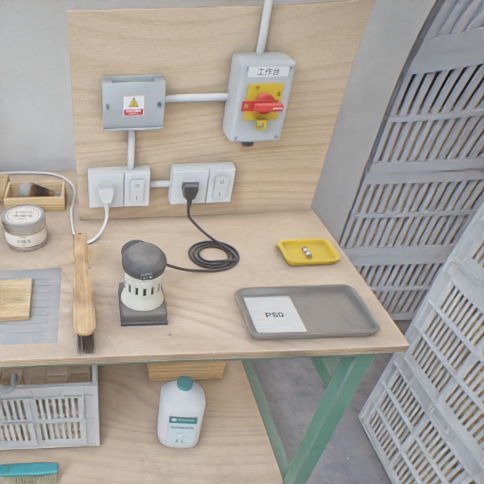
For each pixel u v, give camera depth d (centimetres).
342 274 100.3
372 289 190.8
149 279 82.1
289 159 111.2
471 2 127.4
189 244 110.6
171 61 96.3
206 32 92.8
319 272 101.0
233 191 116.4
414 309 202.1
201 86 99.7
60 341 87.0
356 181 150.8
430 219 172.1
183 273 102.1
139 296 86.9
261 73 90.3
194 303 94.4
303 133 107.1
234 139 99.0
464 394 117.5
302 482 123.2
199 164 110.2
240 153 109.9
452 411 121.6
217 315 91.5
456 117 144.8
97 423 130.4
